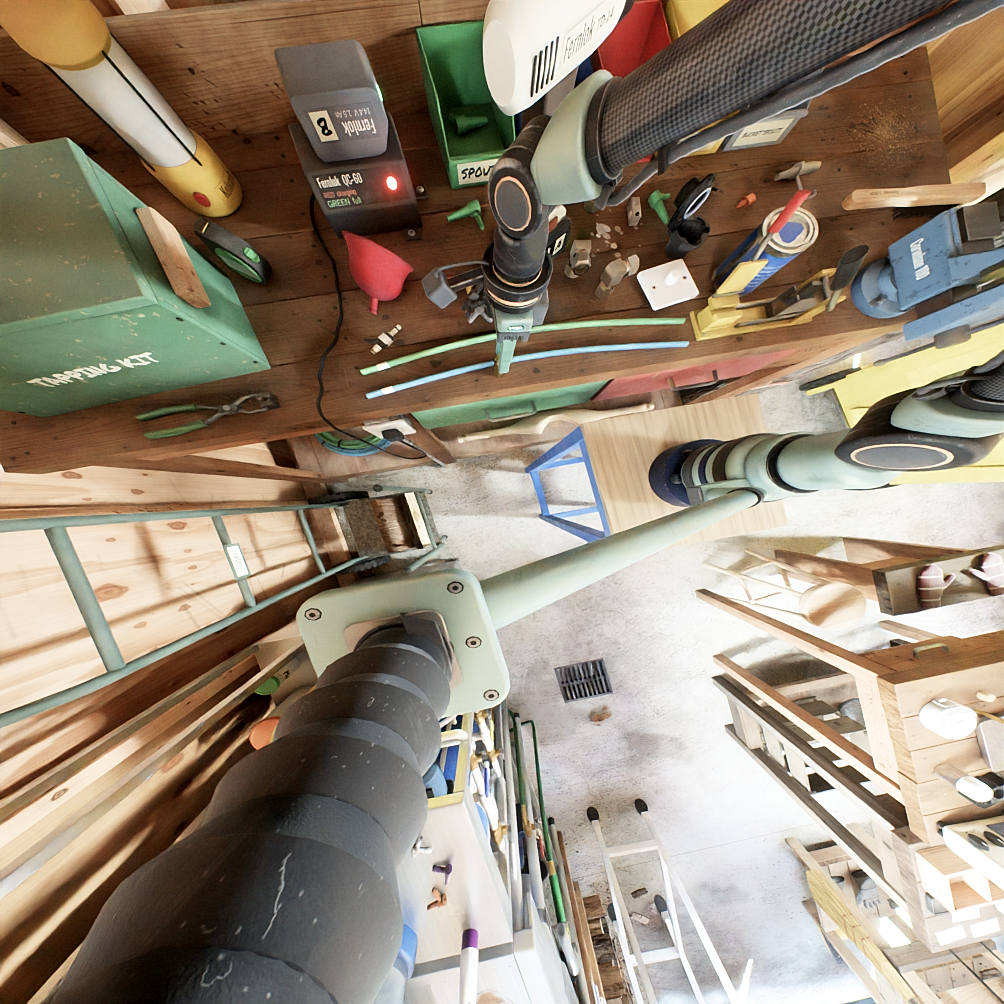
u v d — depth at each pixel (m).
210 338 0.349
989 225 0.376
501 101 0.235
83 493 0.583
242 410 0.428
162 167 0.358
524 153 0.154
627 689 1.462
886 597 1.017
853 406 1.240
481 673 0.082
